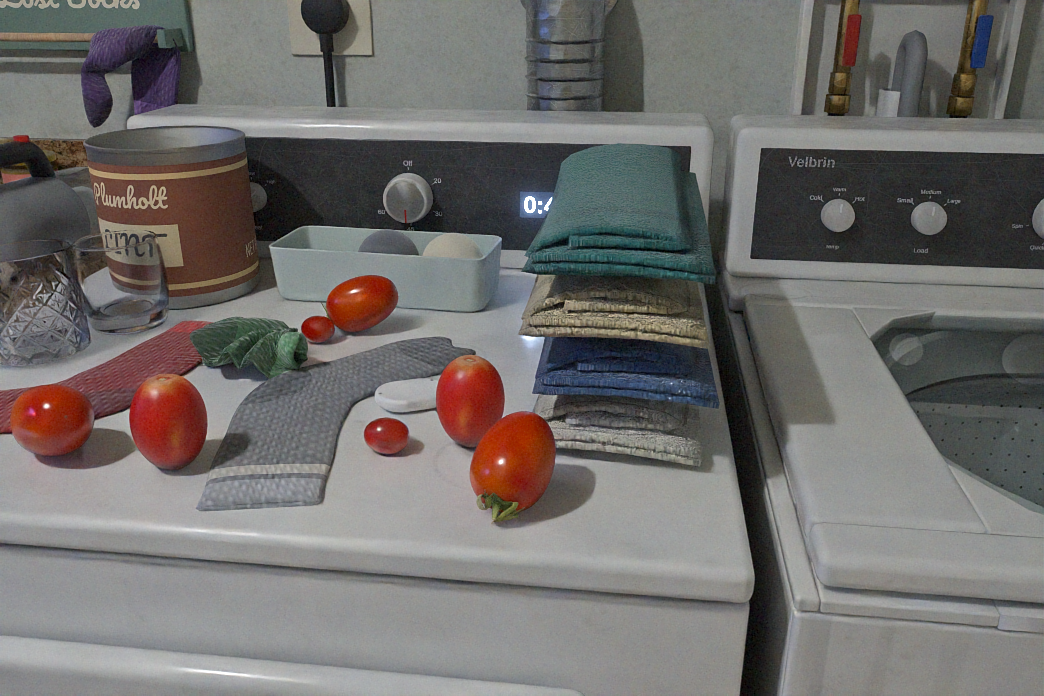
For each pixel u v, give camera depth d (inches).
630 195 27.73
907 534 21.46
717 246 50.34
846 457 24.93
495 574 21.47
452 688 22.13
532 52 44.35
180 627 23.69
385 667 23.29
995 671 20.95
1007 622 20.42
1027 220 38.19
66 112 52.35
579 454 25.72
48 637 24.43
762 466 26.99
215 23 49.34
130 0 48.91
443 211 41.36
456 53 48.28
